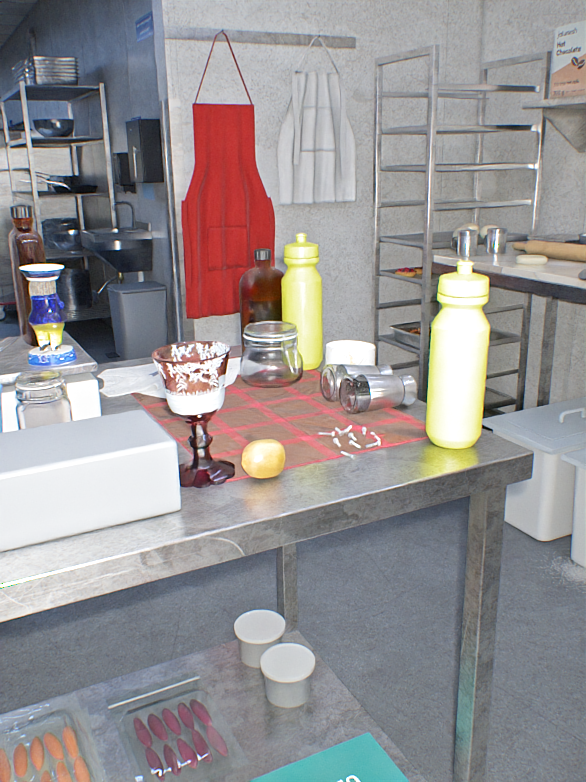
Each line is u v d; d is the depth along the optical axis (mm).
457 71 3205
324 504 829
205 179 2789
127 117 4660
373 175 3037
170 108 2698
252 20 2750
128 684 1580
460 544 2515
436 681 1860
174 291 2980
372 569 2374
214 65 2730
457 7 3123
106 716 1490
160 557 751
